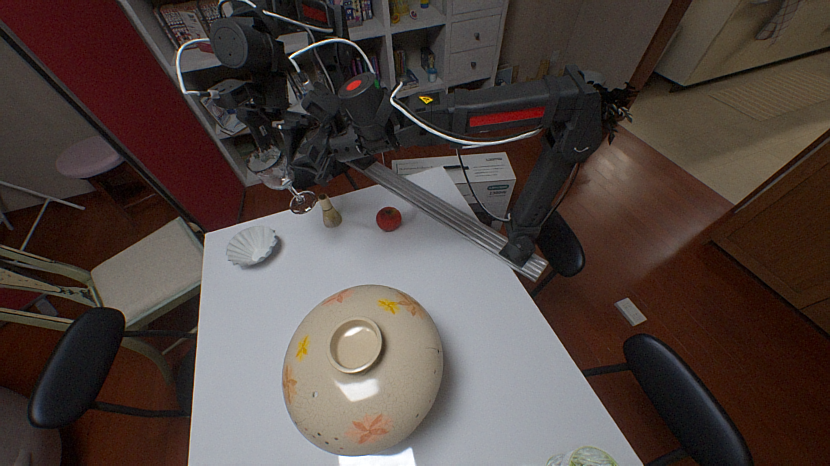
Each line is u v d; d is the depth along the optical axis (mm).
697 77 2458
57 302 1559
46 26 889
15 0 818
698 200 1836
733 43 2304
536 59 2489
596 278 1537
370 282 783
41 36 869
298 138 567
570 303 1460
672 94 2583
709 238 1594
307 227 904
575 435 568
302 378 446
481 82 2248
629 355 726
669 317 1401
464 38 1836
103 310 808
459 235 866
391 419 417
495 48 1964
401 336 474
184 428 1195
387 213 855
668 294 1471
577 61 2457
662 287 1494
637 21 1944
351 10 1590
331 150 493
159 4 1462
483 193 1481
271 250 857
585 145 463
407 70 2128
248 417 605
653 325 1381
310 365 453
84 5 1032
